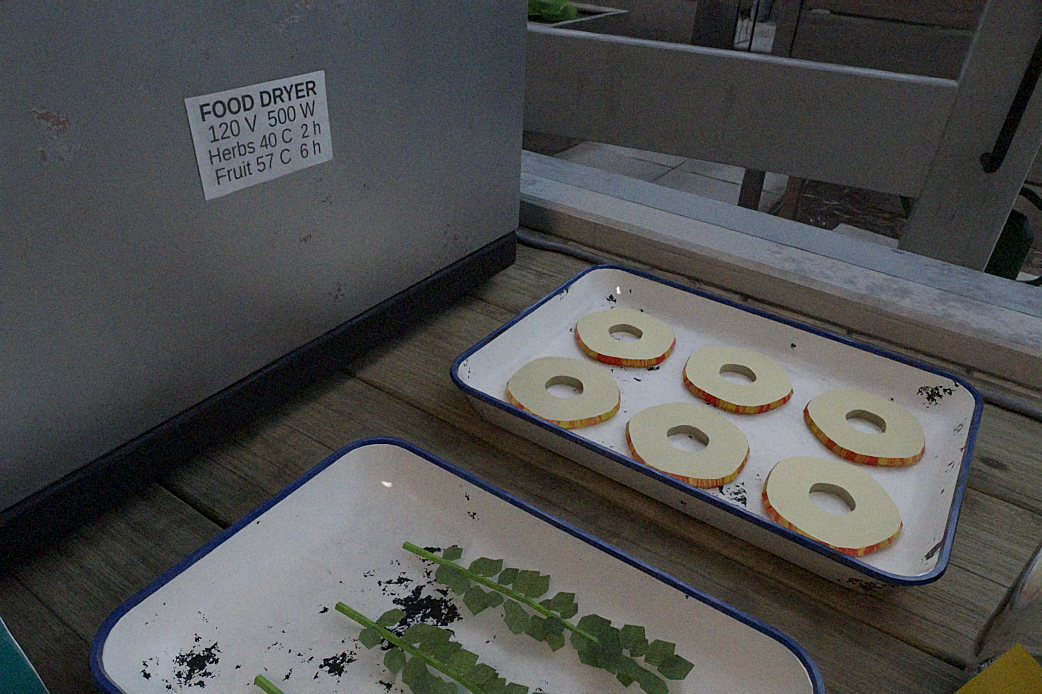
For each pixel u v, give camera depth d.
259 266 0.326
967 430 0.369
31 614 0.277
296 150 0.320
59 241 0.248
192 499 0.333
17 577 0.291
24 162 0.231
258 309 0.335
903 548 0.323
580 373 0.416
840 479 0.353
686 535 0.333
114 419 0.291
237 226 0.308
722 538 0.330
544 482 0.355
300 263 0.347
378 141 0.361
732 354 0.442
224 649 0.265
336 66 0.322
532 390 0.400
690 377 0.419
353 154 0.350
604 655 0.260
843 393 0.414
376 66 0.342
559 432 0.346
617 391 0.404
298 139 0.319
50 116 0.232
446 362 0.436
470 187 0.440
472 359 0.400
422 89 0.374
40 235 0.242
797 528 0.324
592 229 0.593
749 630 0.262
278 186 0.319
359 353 0.408
